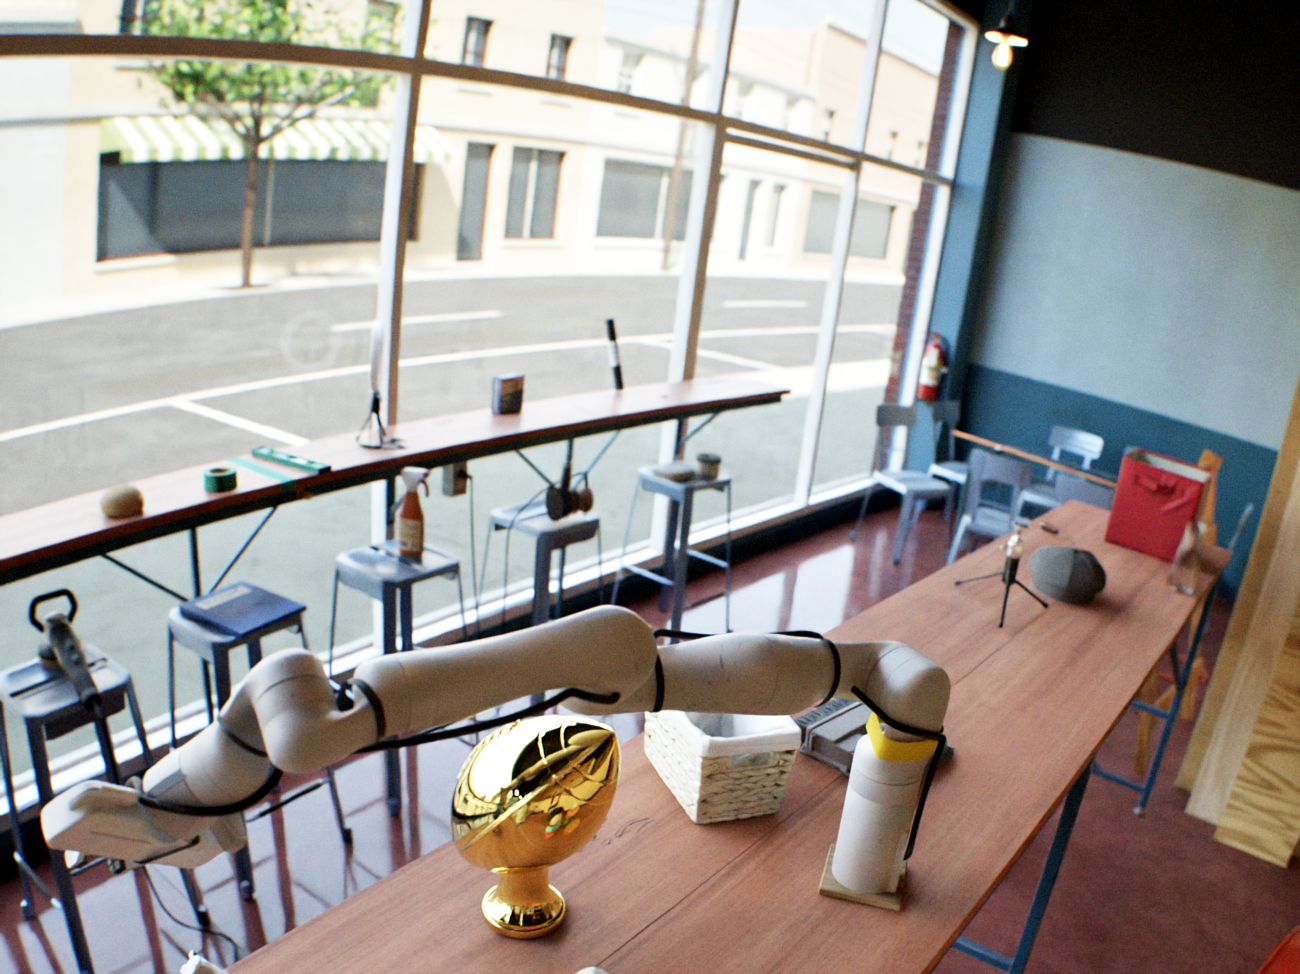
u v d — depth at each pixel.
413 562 3.023
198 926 2.500
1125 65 5.689
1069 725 1.953
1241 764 3.666
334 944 1.122
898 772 1.284
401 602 3.329
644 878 1.344
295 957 1.089
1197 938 3.184
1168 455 6.515
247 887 2.624
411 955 1.134
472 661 0.890
